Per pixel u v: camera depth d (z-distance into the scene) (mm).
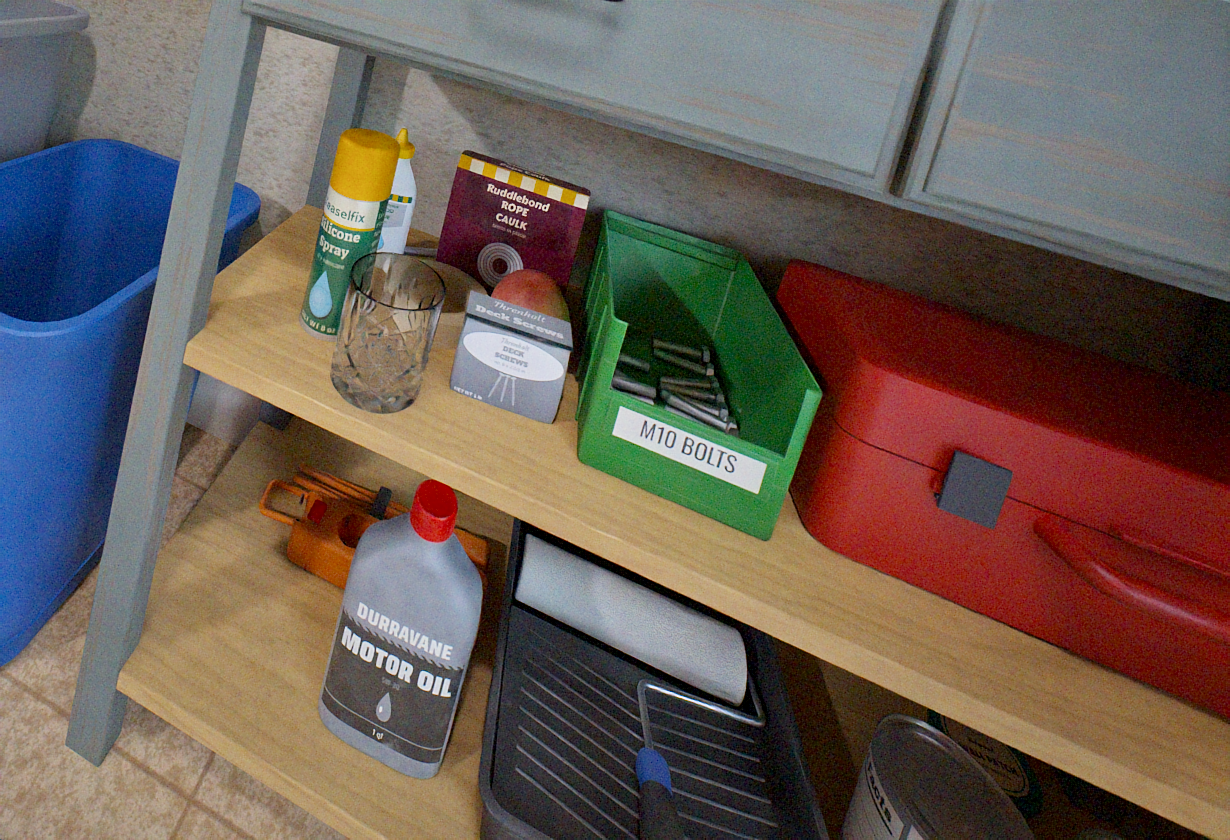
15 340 502
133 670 538
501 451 470
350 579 521
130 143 905
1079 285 635
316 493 698
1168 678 395
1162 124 324
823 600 408
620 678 591
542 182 655
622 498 452
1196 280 327
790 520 468
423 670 500
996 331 544
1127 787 347
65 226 869
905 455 429
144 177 884
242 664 560
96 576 690
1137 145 327
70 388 551
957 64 351
